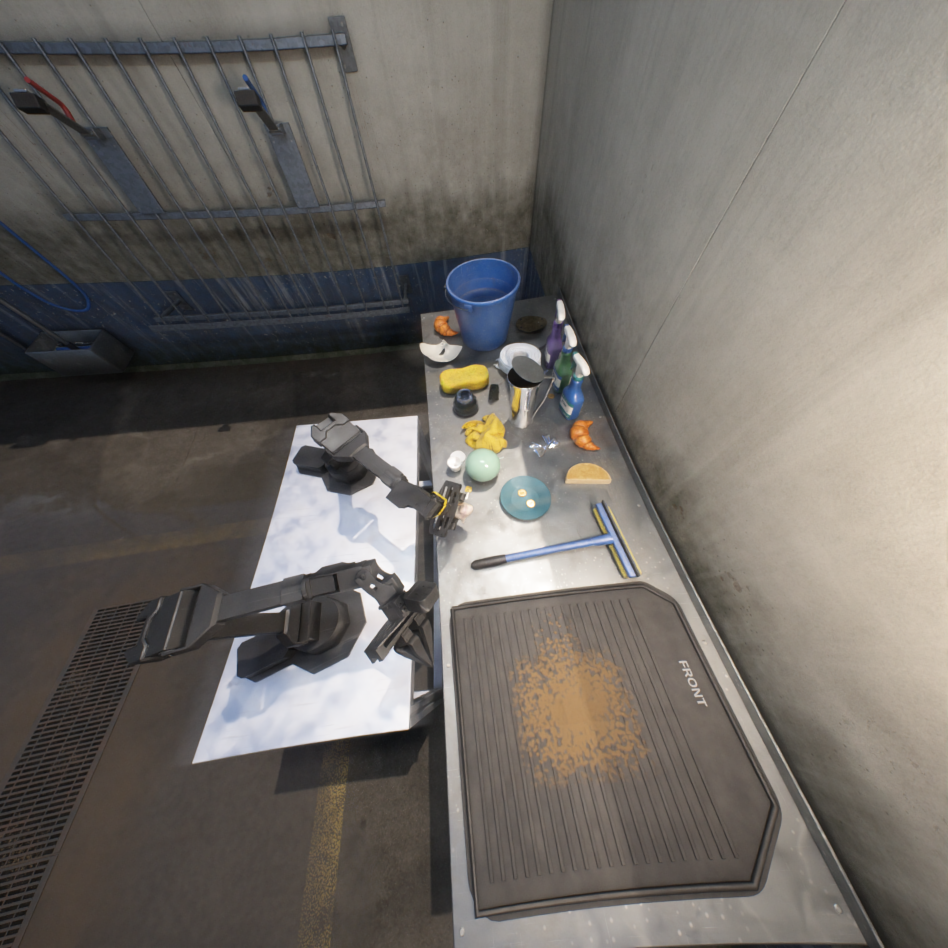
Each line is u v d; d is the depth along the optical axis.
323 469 1.240
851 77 0.517
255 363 2.706
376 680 0.923
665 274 0.888
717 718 0.823
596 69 1.174
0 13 1.452
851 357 0.527
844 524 0.567
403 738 1.461
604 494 1.112
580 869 0.730
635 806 0.764
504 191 1.935
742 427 0.709
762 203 0.636
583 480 1.115
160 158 1.753
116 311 2.342
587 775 0.785
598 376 1.331
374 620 0.994
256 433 2.348
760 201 0.639
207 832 1.397
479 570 1.012
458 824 0.770
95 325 2.417
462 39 1.530
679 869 0.726
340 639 0.965
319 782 1.425
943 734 0.517
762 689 0.796
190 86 1.583
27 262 2.100
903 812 0.590
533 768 0.794
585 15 1.228
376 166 1.802
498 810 0.771
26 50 1.488
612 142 1.100
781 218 0.606
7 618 1.851
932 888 0.581
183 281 2.200
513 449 1.228
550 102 1.597
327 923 1.269
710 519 0.836
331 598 0.978
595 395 1.331
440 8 1.470
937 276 0.446
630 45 0.989
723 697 0.834
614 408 1.229
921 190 0.455
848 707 0.627
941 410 0.453
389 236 2.051
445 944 1.229
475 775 0.797
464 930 0.711
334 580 0.633
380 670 0.933
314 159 1.674
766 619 0.741
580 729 0.819
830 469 0.571
